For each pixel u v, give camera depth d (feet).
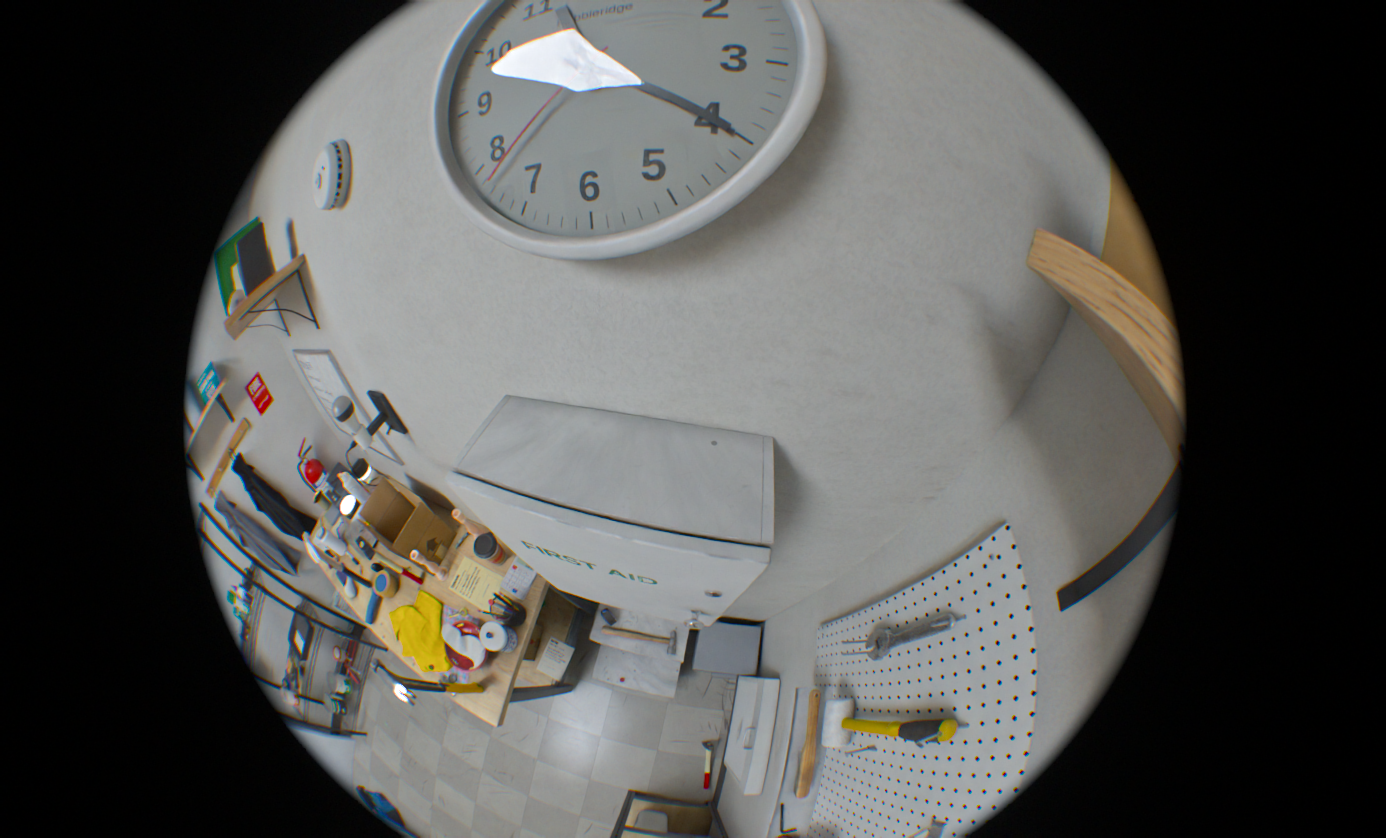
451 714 2.589
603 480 0.925
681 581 1.005
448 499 2.740
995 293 0.518
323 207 0.395
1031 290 0.444
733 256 0.688
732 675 3.049
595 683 3.816
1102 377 0.261
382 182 0.499
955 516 1.017
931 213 0.462
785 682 2.286
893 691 0.860
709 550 0.779
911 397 0.851
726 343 0.872
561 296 0.844
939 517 1.136
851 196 0.509
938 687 0.609
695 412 1.090
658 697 3.735
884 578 1.469
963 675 0.522
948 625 0.717
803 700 1.349
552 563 1.266
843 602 1.868
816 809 0.627
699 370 0.958
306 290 0.870
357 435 1.323
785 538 1.676
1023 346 0.571
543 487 0.887
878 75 0.255
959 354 0.692
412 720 2.054
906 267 0.585
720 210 0.493
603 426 1.096
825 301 0.717
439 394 1.337
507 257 0.761
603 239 0.577
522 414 1.121
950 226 0.461
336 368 1.409
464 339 1.028
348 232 0.626
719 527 0.828
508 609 2.249
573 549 0.987
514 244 0.588
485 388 1.219
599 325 0.901
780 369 0.897
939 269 0.552
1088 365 0.326
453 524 2.924
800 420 1.023
